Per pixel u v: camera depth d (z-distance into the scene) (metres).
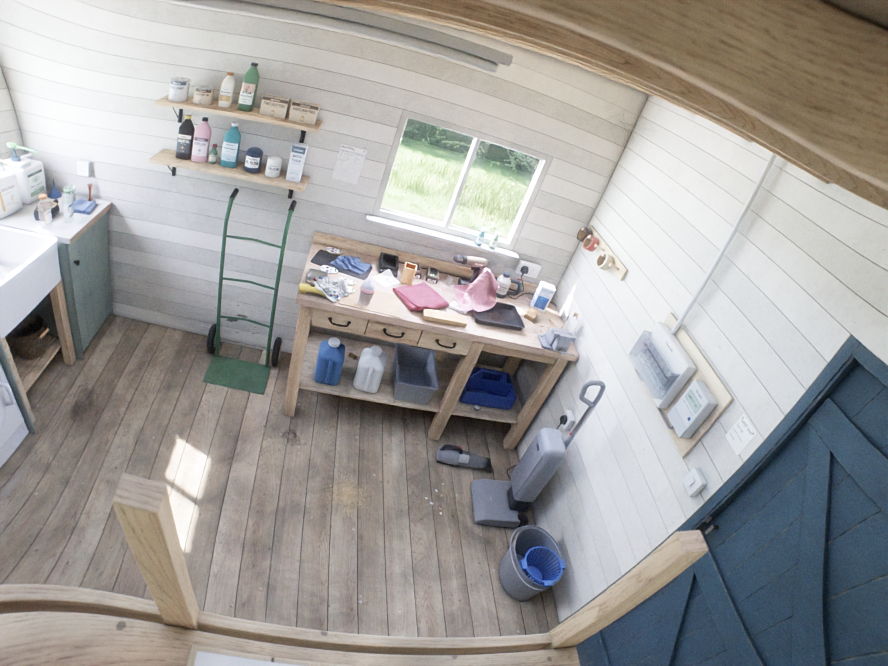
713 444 1.631
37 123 2.093
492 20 0.586
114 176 2.366
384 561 2.277
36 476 1.839
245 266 2.857
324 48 2.155
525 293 3.141
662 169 2.250
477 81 2.347
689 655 1.437
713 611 1.393
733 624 1.295
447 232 2.876
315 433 2.812
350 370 2.996
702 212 1.923
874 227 1.106
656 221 2.251
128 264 2.727
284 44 2.110
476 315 2.717
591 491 2.328
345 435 2.880
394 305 2.530
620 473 2.144
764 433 1.403
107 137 2.218
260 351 3.205
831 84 0.230
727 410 1.603
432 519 2.587
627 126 2.548
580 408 2.615
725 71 0.225
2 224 1.928
